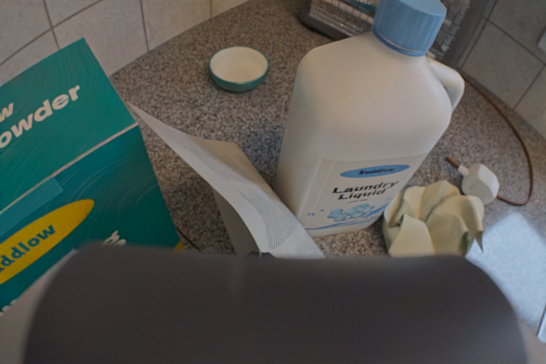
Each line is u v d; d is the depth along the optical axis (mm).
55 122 135
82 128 135
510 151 500
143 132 426
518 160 491
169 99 463
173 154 413
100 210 162
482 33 523
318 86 219
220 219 373
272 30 585
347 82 208
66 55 163
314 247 277
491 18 488
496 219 416
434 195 397
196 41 545
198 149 209
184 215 370
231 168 246
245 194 176
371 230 387
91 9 368
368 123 212
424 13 163
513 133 530
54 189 124
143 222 202
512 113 566
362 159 244
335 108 210
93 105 143
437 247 371
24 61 322
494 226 409
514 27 462
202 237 359
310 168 260
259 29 583
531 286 359
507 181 459
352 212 327
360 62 206
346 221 345
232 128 446
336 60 218
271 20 606
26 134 129
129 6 422
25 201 114
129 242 206
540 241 403
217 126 445
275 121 461
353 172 258
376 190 294
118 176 155
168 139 154
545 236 409
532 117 545
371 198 307
